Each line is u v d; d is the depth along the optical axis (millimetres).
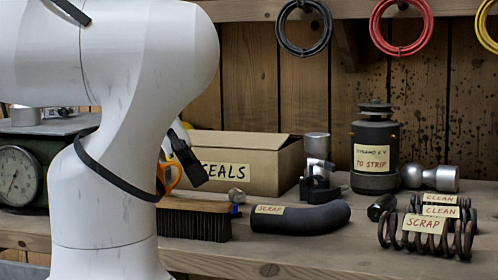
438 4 1221
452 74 1448
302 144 1462
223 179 1362
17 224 1174
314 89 1576
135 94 595
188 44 596
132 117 601
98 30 588
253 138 1378
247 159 1333
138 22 591
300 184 1293
